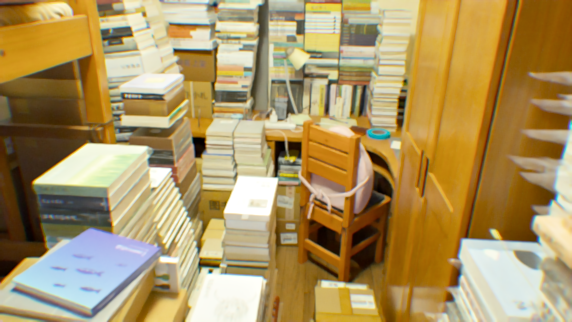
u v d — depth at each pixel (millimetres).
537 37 822
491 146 911
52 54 1213
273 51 2678
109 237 970
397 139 2396
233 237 1174
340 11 2554
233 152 2244
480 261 792
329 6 2548
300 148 3039
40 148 1759
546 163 915
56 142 1742
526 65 843
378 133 2481
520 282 740
